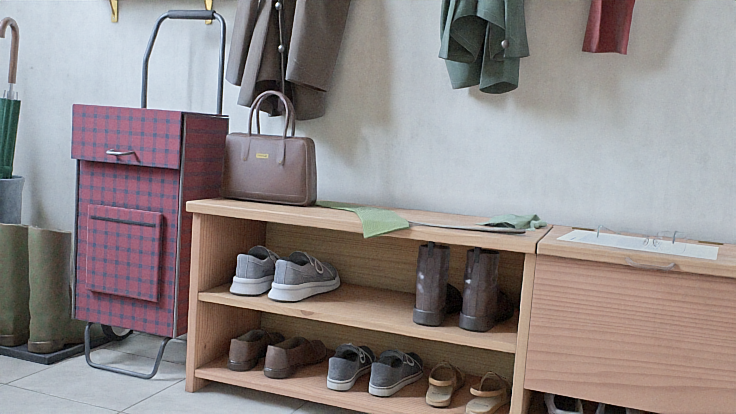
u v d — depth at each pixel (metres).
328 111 1.908
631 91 1.650
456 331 1.516
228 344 1.855
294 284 1.669
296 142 1.699
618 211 1.680
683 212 1.633
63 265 1.917
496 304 1.587
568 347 1.409
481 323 1.519
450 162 1.807
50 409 1.567
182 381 1.789
